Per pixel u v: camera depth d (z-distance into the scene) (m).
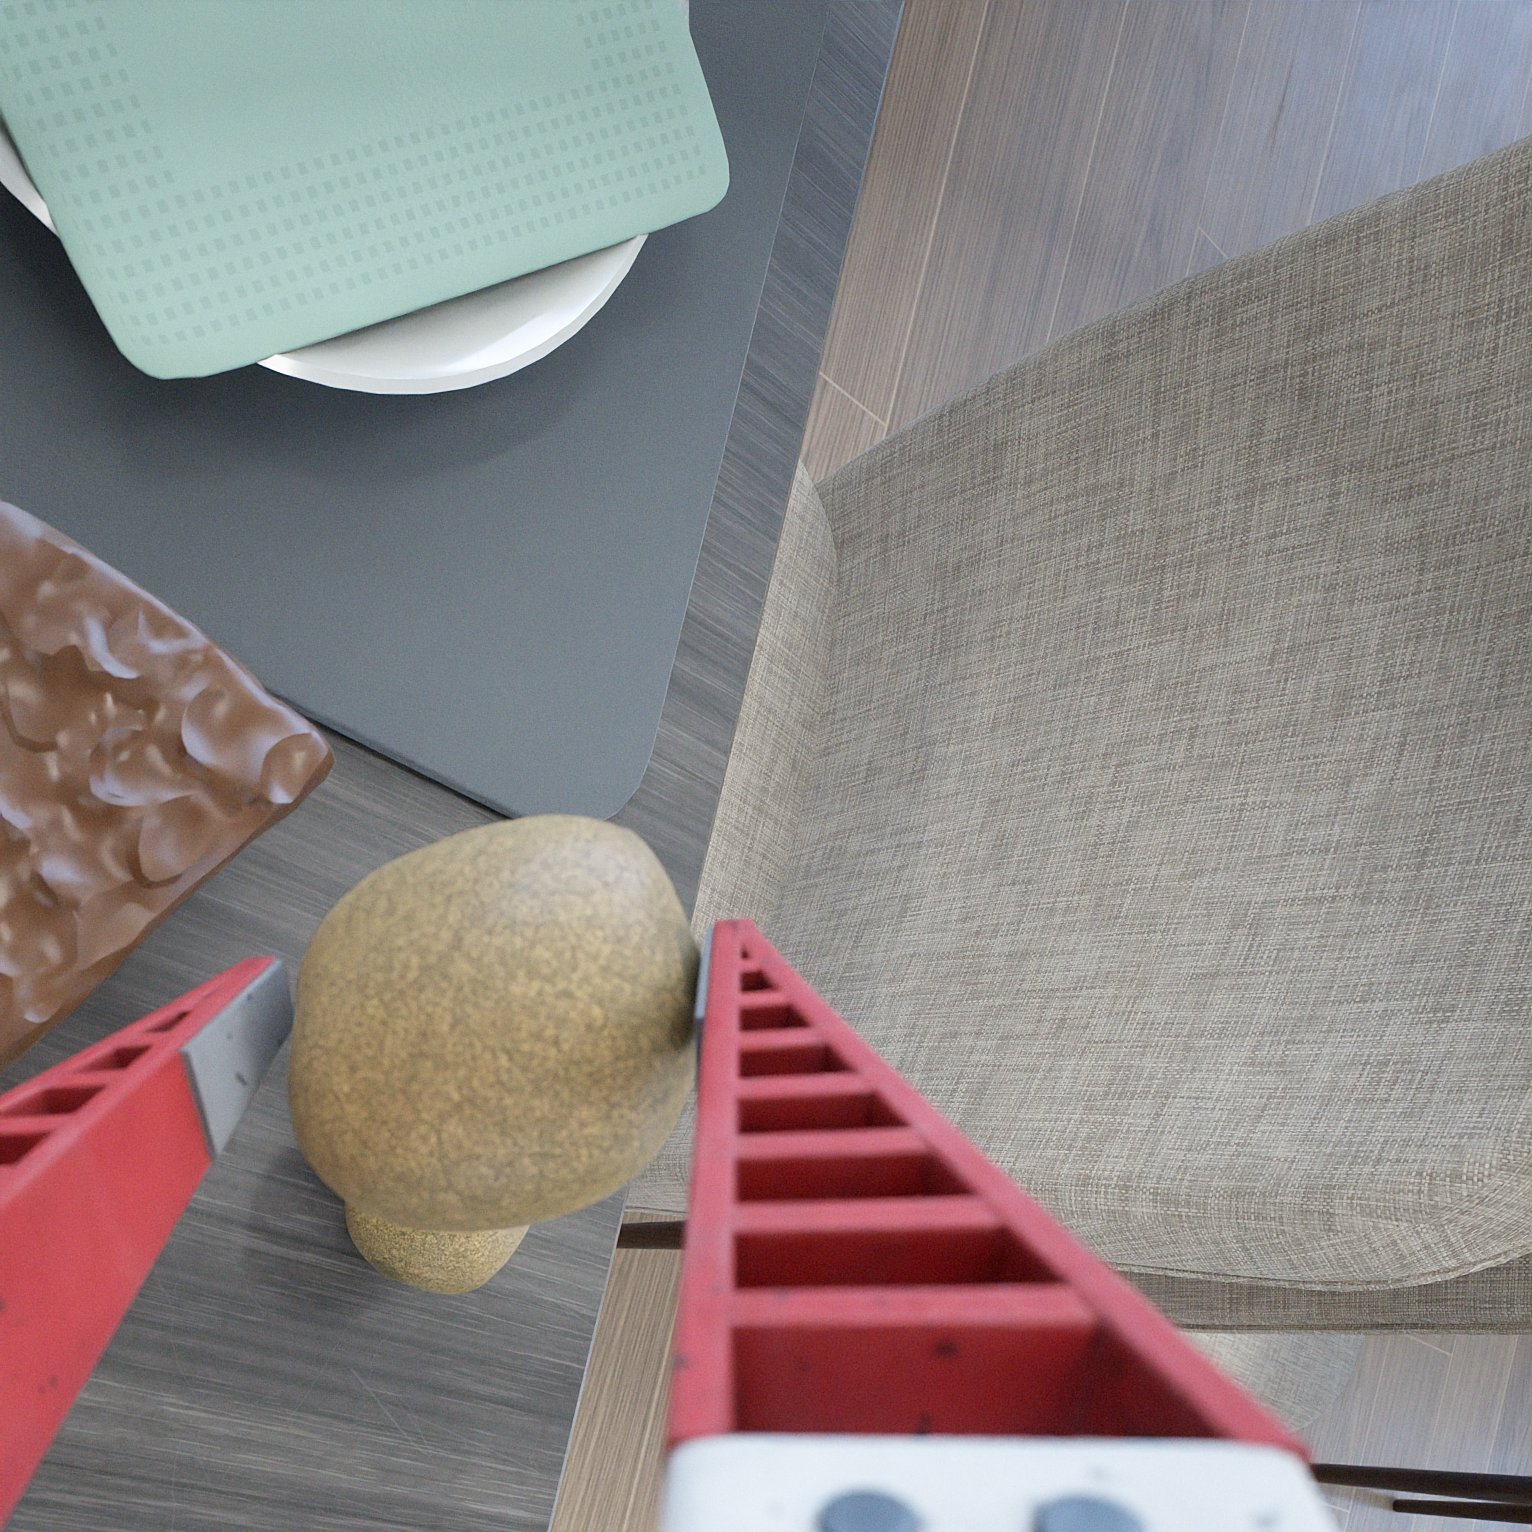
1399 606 0.498
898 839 0.641
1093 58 1.363
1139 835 0.549
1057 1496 0.054
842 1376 0.072
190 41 0.233
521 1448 0.326
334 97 0.246
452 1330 0.313
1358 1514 1.891
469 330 0.268
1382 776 0.491
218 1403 0.288
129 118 0.230
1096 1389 0.068
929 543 0.650
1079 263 1.383
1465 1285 0.550
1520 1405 2.081
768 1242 0.080
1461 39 1.650
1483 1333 0.549
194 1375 0.284
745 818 0.681
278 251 0.244
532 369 0.293
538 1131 0.130
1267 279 0.533
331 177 0.248
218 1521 0.290
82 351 0.249
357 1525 0.307
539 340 0.272
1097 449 0.585
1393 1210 0.435
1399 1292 0.581
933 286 1.295
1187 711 0.547
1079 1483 0.056
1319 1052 0.472
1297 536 0.525
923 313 1.293
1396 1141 0.439
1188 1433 0.060
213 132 0.237
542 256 0.269
